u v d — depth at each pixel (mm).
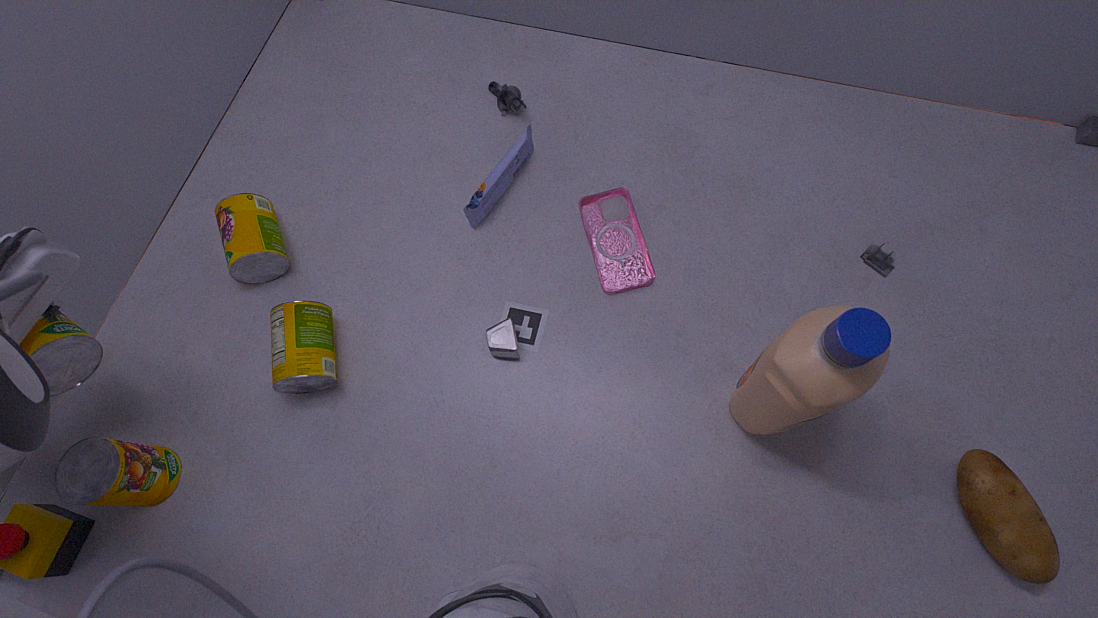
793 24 776
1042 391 679
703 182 806
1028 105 780
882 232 760
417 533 684
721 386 712
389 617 657
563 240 795
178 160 858
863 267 747
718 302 747
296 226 837
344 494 706
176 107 831
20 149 655
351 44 942
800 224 774
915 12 709
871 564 635
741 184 801
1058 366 687
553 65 895
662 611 636
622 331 745
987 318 712
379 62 925
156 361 785
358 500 702
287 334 699
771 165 806
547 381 732
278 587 677
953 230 753
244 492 717
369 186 849
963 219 757
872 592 626
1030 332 703
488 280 784
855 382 481
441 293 783
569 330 751
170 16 786
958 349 703
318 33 956
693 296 753
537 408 721
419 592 663
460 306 775
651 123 845
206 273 824
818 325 495
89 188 742
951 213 761
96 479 633
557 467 696
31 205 682
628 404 714
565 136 850
